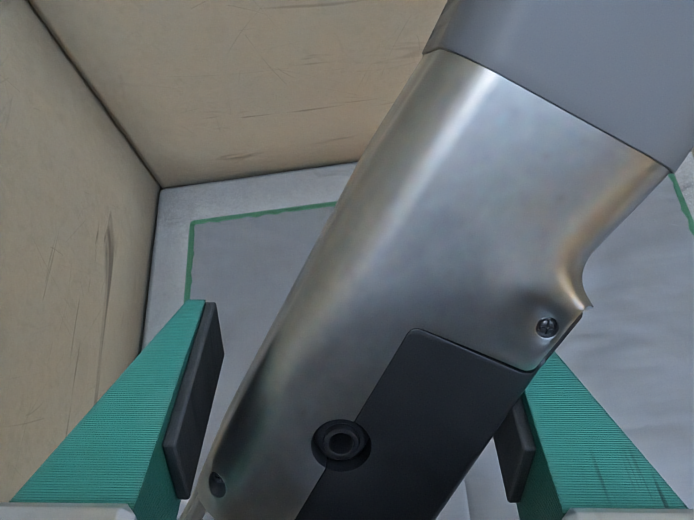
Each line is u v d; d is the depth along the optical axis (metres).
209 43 0.385
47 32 0.372
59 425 0.334
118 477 0.079
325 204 0.475
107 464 0.081
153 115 0.438
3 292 0.302
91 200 0.400
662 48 0.074
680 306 0.395
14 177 0.322
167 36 0.378
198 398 0.100
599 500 0.077
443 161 0.080
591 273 0.415
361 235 0.084
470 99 0.078
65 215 0.367
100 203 0.412
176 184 0.511
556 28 0.074
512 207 0.081
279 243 0.463
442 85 0.079
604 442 0.085
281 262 0.454
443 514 0.354
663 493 0.078
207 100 0.428
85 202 0.392
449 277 0.084
